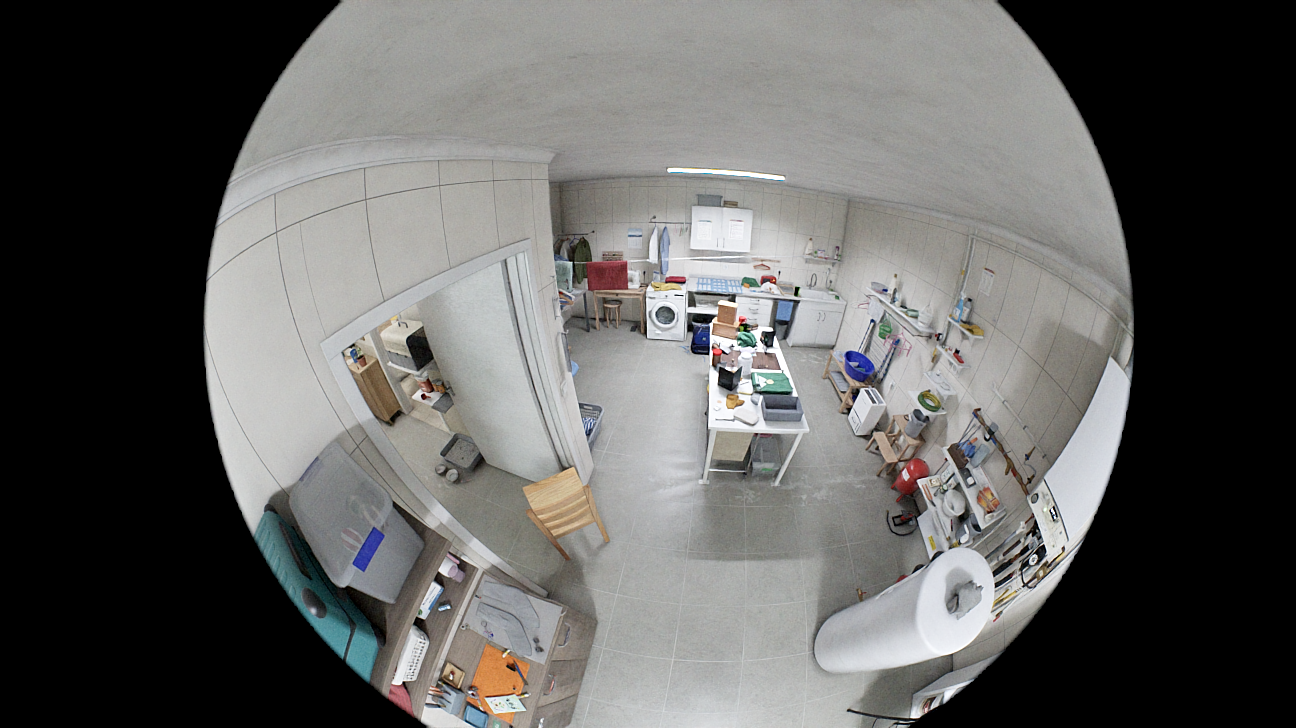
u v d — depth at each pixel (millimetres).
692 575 1552
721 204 4183
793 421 1954
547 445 1862
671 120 827
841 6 126
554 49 284
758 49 296
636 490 2252
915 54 147
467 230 859
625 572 1561
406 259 603
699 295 4419
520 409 1729
